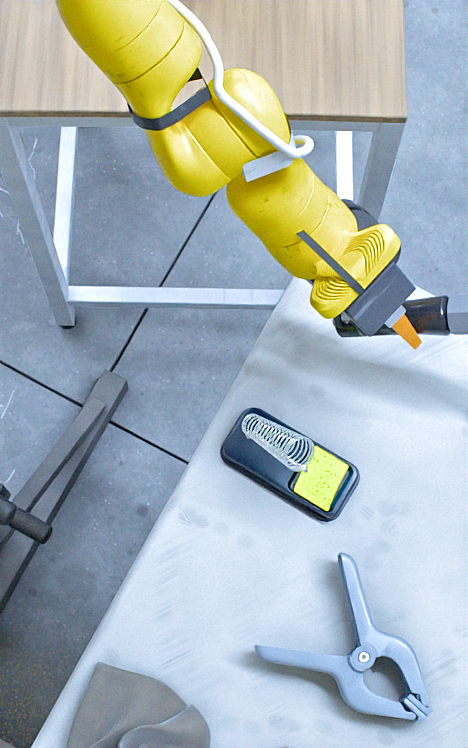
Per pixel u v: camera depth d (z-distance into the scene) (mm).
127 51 944
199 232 2199
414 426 1352
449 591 1307
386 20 1459
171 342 2147
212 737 1265
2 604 1997
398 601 1303
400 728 1269
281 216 1080
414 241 2200
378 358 1371
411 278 2182
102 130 2248
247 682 1280
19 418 2109
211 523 1322
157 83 964
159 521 1326
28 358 2136
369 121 1438
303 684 1280
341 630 1295
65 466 2036
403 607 1302
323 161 2237
